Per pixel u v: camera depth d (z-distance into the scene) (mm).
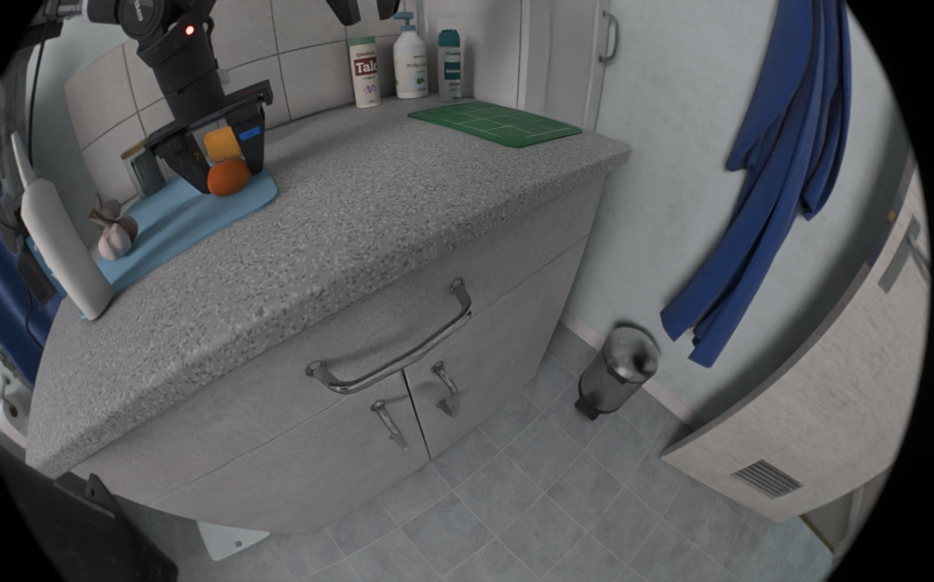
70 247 101
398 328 282
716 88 379
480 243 292
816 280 310
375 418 358
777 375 341
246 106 206
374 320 254
